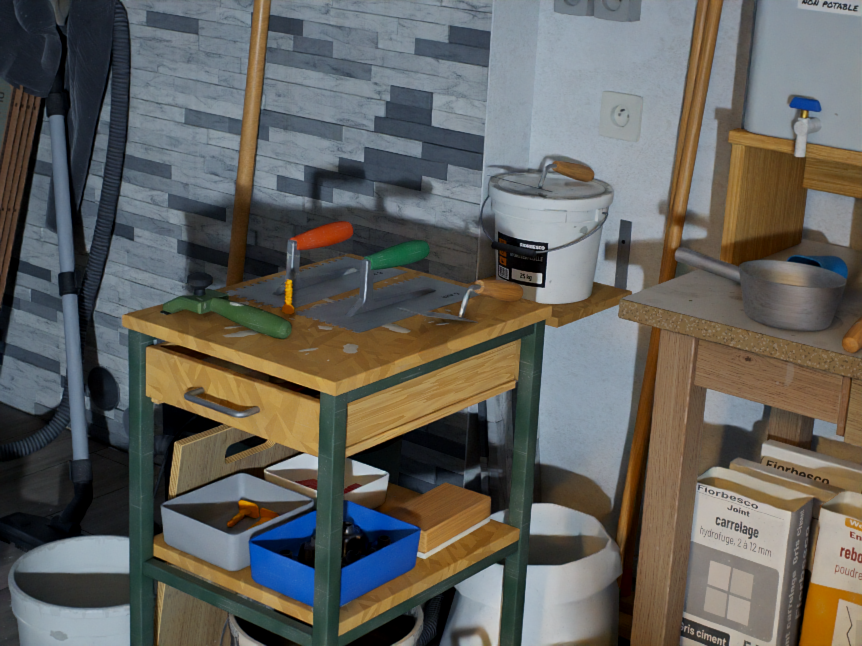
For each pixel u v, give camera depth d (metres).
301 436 2.076
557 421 3.245
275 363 2.062
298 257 2.356
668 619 2.540
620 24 2.972
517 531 2.439
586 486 3.234
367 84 3.179
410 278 2.459
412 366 2.122
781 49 2.457
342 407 2.032
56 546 2.790
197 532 2.275
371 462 2.966
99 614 2.569
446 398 2.259
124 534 3.425
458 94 3.045
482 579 2.618
